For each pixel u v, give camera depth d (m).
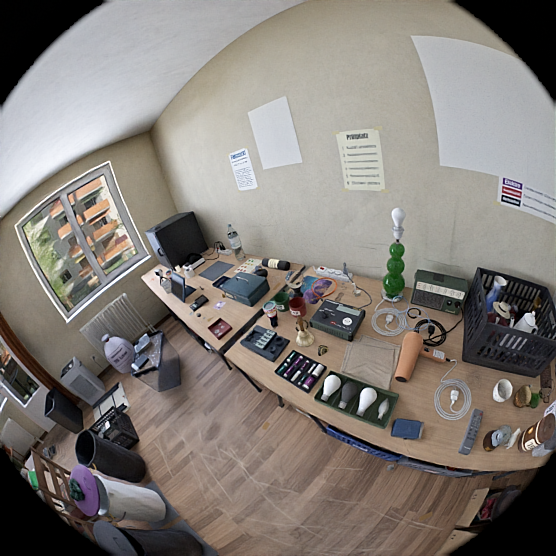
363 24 0.284
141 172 1.799
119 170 1.578
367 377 0.633
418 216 0.759
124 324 1.907
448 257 0.748
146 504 0.440
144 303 2.195
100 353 1.647
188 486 0.761
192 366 1.746
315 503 0.624
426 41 0.201
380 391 0.553
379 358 0.681
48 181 0.903
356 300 0.981
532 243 0.359
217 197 1.627
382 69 0.431
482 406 0.338
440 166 0.562
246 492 0.743
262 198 1.322
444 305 0.718
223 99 0.954
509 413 0.234
